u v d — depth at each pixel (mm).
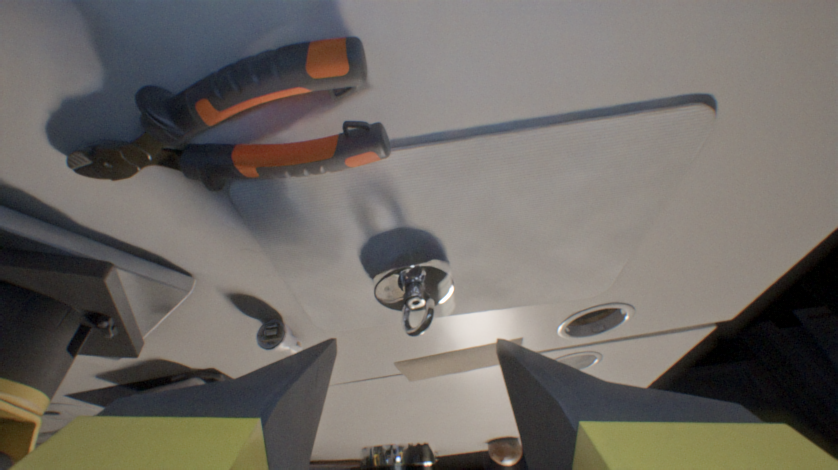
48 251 234
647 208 274
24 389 223
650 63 188
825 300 486
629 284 369
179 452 58
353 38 147
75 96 176
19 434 238
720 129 225
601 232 292
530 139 215
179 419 65
